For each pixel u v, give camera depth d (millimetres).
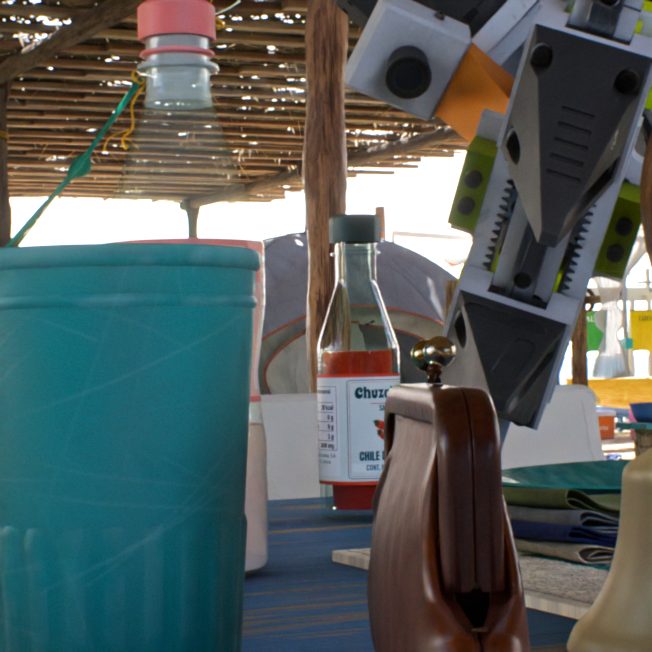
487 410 322
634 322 18416
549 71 487
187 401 396
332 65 5530
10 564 397
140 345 390
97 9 7577
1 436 397
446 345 360
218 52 9092
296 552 746
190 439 397
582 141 474
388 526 371
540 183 467
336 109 5528
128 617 391
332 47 5535
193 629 399
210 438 402
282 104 11007
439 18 596
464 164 544
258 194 16876
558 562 652
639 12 501
